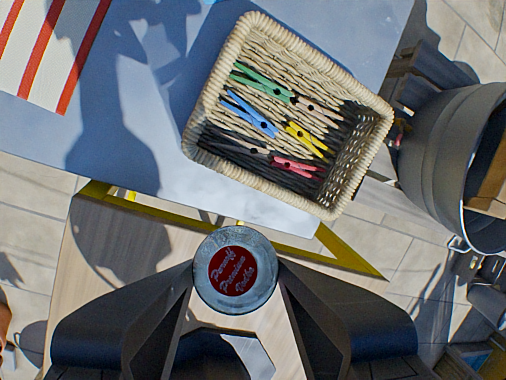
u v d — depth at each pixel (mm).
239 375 350
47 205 1038
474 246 687
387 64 345
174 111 300
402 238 1571
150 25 268
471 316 2100
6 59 238
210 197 340
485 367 2294
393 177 848
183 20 274
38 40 243
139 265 311
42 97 259
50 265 1111
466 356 2084
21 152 271
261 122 321
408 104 784
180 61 286
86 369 59
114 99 281
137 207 317
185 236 315
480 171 613
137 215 295
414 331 66
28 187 1000
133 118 291
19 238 1045
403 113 789
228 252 80
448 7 1213
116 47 266
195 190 332
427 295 1812
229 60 234
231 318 367
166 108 297
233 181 341
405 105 790
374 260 1564
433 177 672
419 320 1881
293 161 331
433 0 1182
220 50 293
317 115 321
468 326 2142
